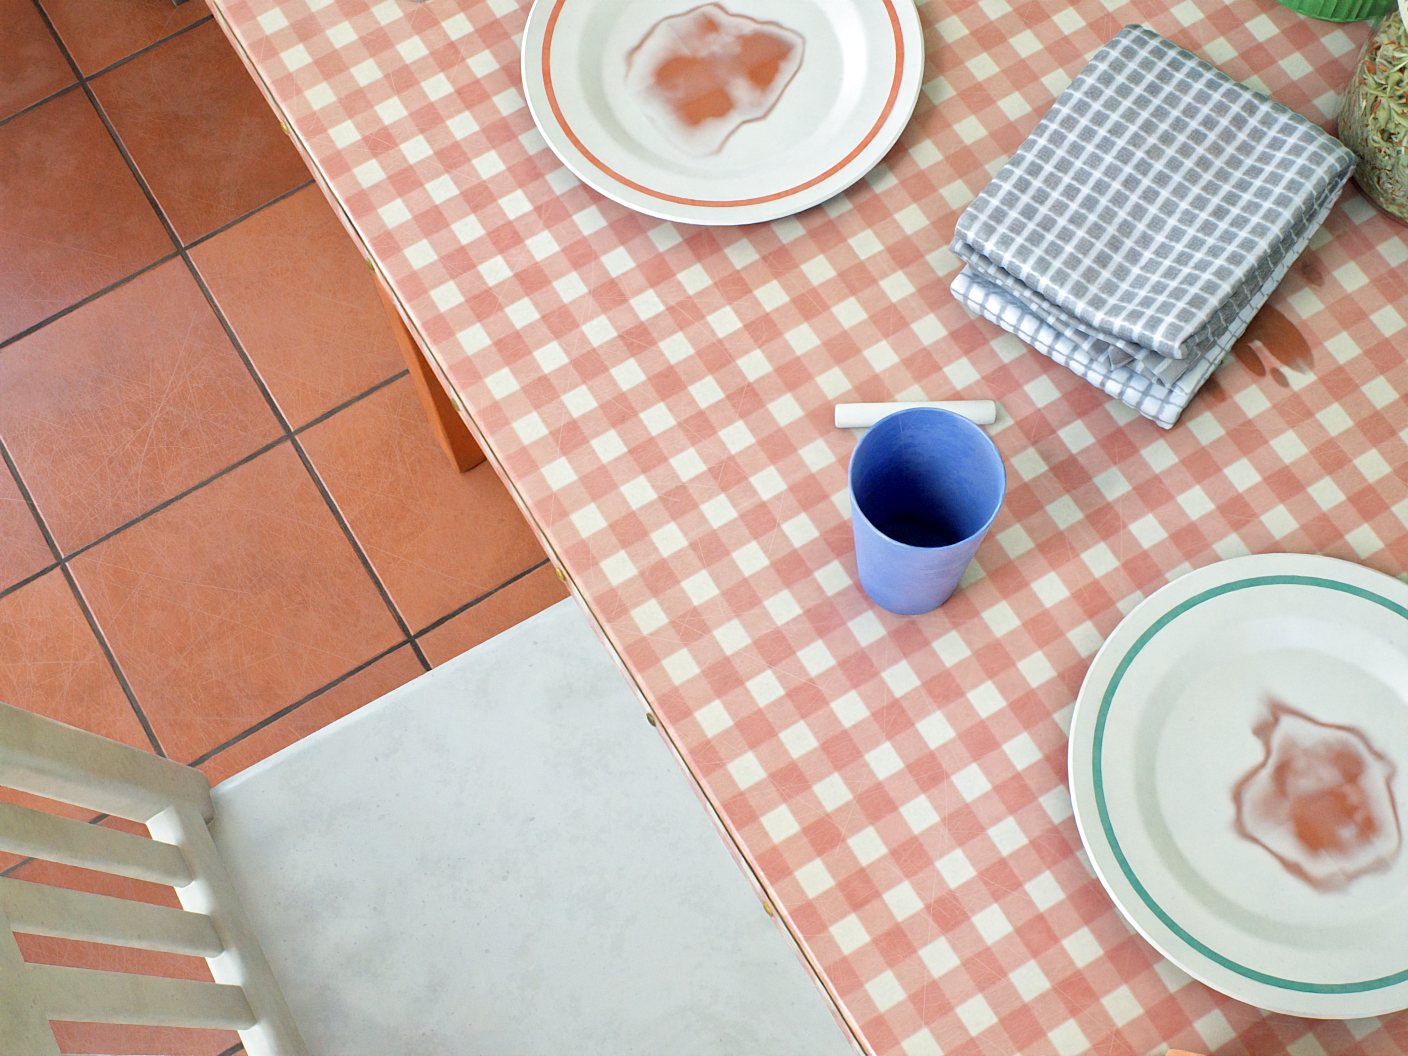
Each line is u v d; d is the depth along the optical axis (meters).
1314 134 0.971
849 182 1.028
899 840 0.912
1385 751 0.914
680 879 1.230
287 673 1.746
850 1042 0.904
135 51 2.017
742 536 0.974
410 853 1.243
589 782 1.256
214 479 1.823
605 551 0.974
